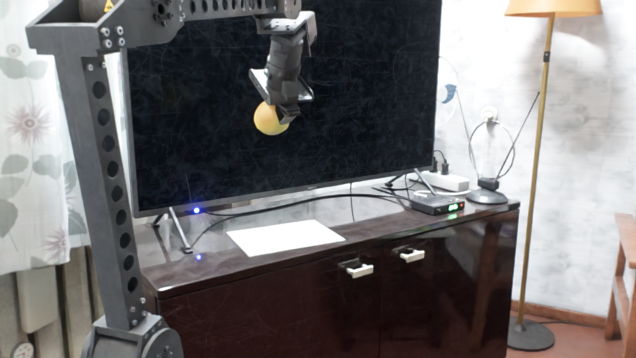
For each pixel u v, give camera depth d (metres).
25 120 1.120
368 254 1.303
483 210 1.540
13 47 1.086
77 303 1.494
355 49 1.480
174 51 1.191
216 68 1.255
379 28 1.515
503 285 1.669
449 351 1.571
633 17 2.068
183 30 1.193
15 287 1.318
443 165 1.780
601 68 2.146
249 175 1.361
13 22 1.077
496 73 2.312
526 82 2.270
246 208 1.531
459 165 2.459
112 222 0.554
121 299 0.584
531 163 2.328
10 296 1.304
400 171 1.673
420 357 1.497
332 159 1.507
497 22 2.269
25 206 1.159
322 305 1.248
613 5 2.087
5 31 1.078
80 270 1.484
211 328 1.085
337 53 1.447
